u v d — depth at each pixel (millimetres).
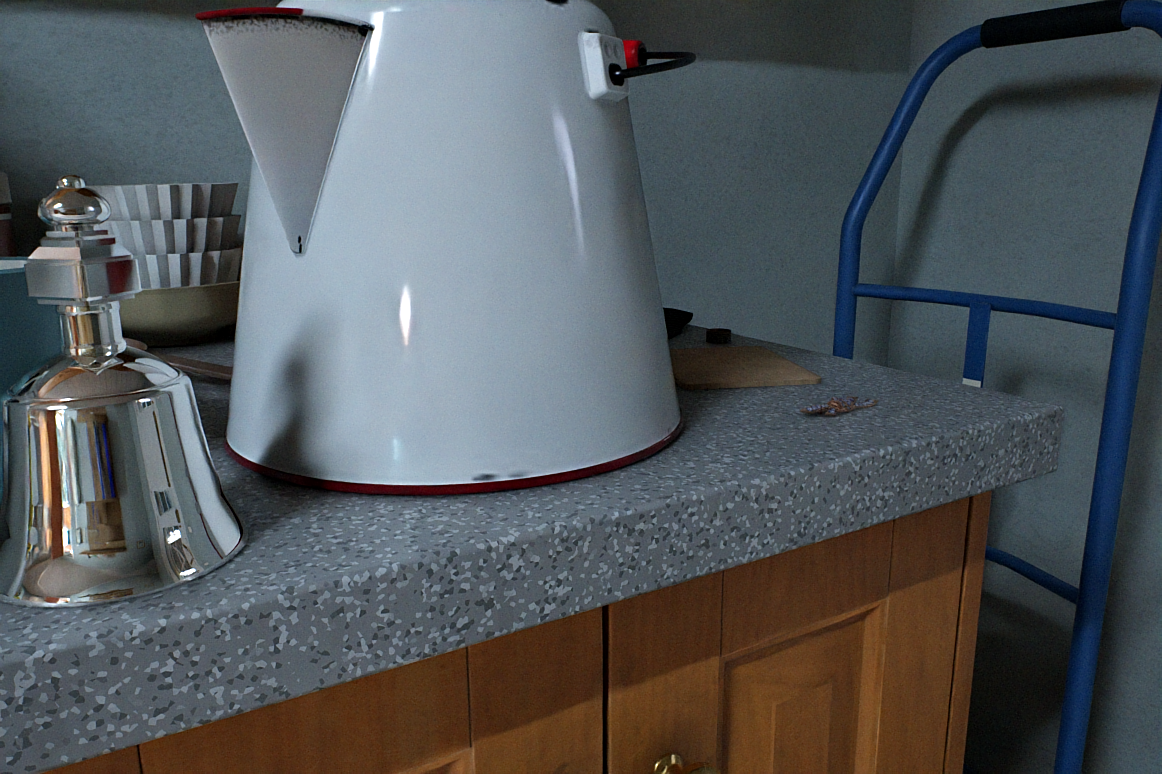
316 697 345
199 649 278
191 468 304
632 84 1035
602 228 399
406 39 361
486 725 390
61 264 283
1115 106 1033
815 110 1188
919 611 540
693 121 1090
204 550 302
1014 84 1134
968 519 550
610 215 403
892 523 510
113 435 283
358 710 356
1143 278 803
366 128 365
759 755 494
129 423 285
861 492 428
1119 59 1023
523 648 392
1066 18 920
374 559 311
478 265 369
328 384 377
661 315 451
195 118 807
